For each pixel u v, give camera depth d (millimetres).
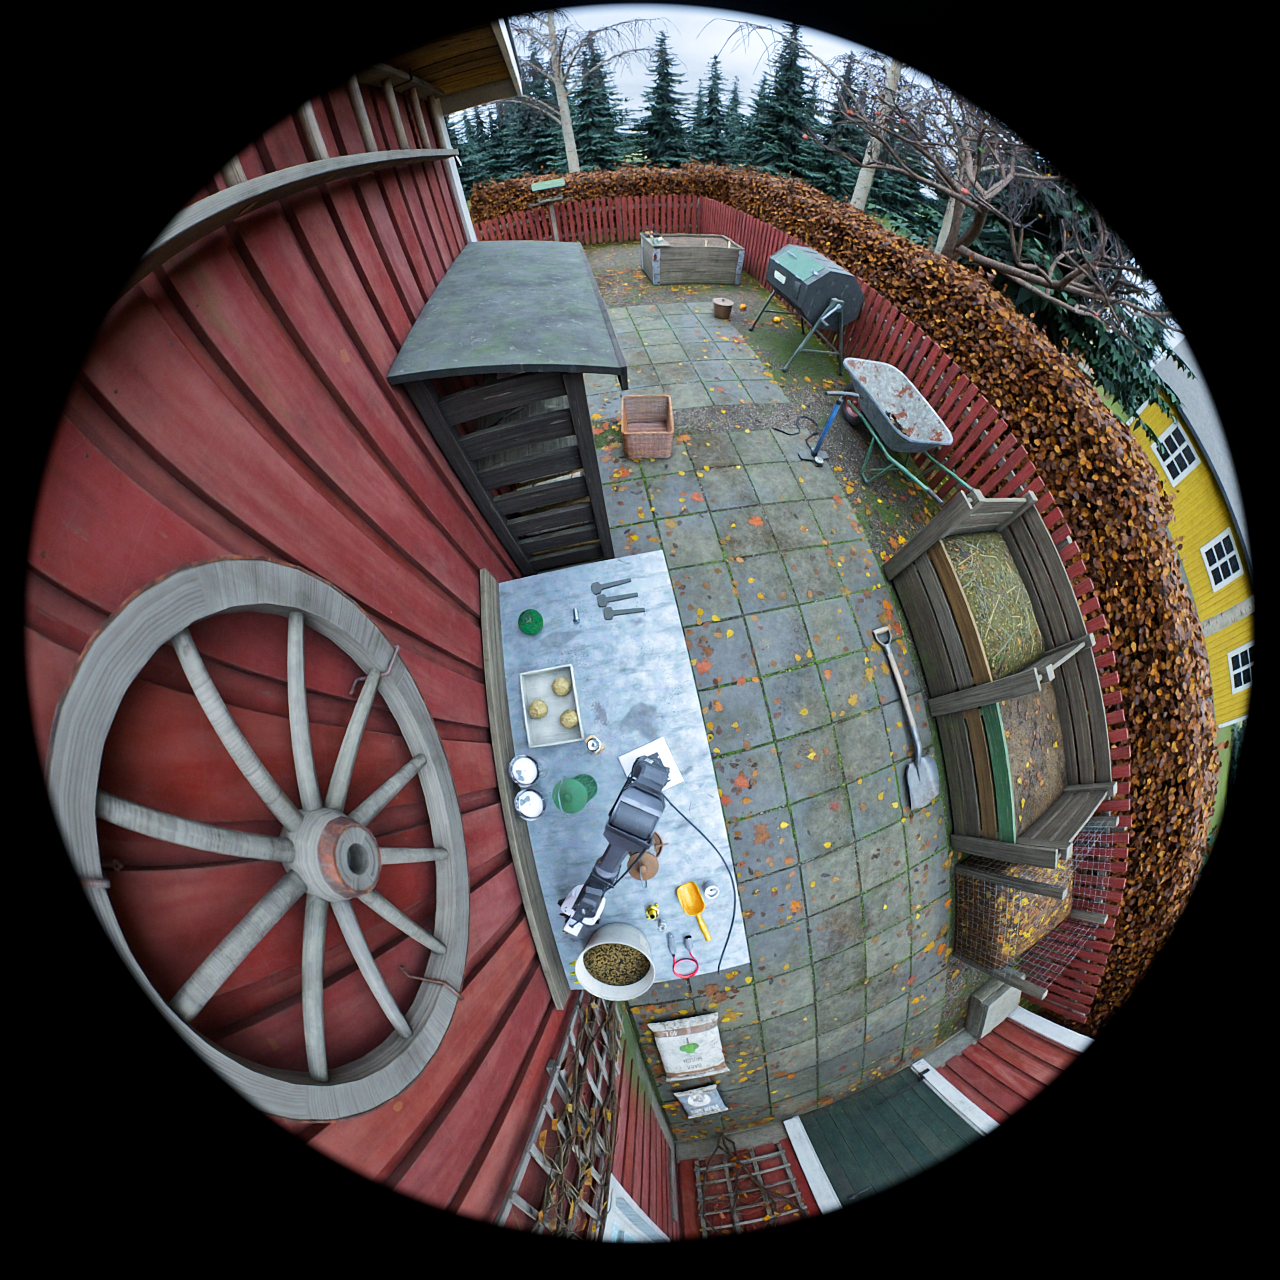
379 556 580
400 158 239
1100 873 617
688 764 1029
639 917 879
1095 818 791
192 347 114
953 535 1631
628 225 4316
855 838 1619
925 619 1806
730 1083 1043
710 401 2635
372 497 564
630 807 607
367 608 538
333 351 391
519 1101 292
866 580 2103
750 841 1661
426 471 804
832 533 2214
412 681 539
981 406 1498
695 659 1979
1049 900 805
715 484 2350
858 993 1241
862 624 2012
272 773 259
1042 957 766
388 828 459
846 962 1345
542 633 1168
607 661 1134
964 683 1517
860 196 2519
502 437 929
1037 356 1085
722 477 2369
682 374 2768
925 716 1809
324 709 397
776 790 1742
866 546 2182
